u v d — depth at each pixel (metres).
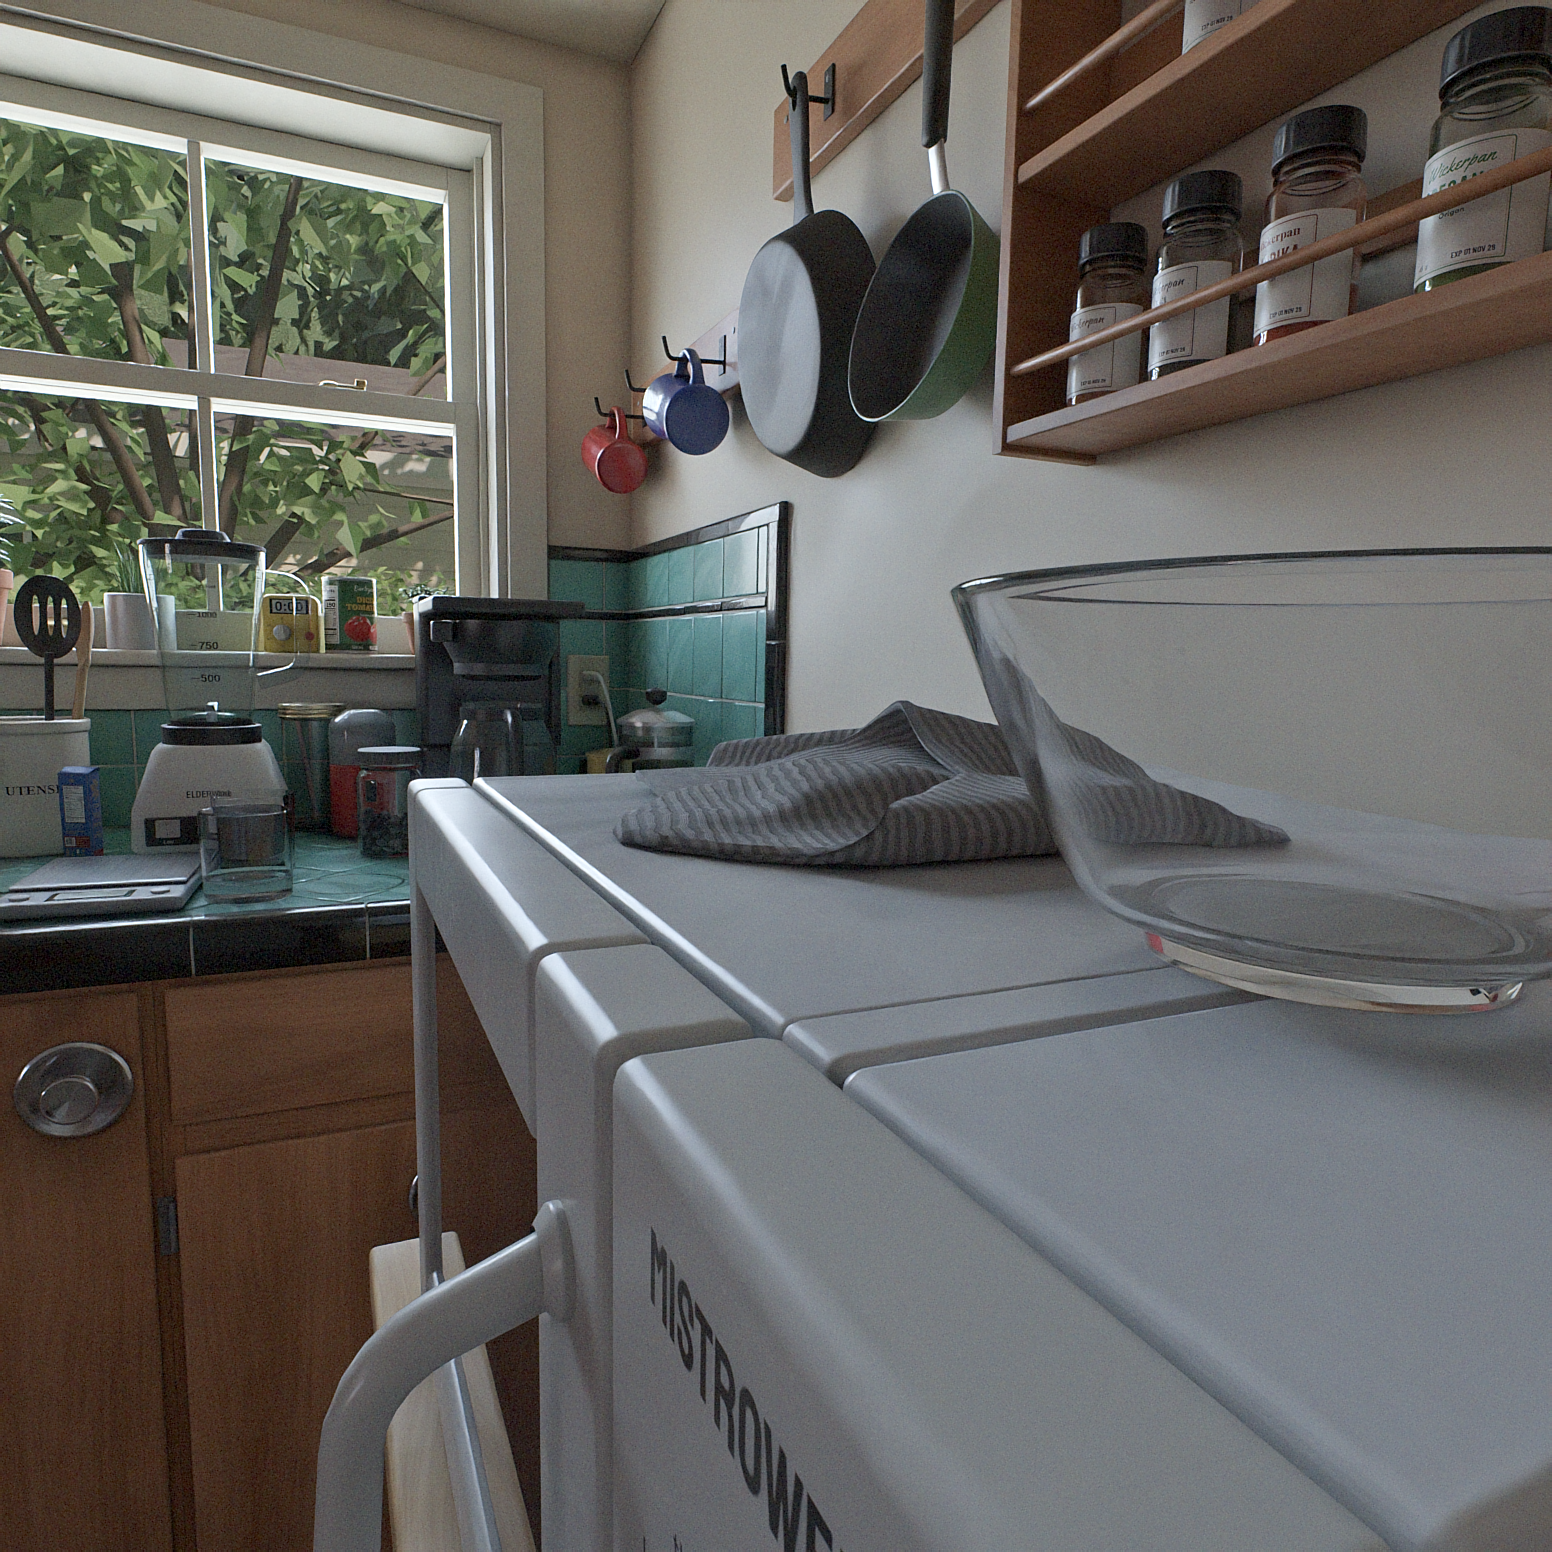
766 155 1.144
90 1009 0.910
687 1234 0.122
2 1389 0.917
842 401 0.918
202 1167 0.964
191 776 1.200
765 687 1.168
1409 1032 0.170
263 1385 1.011
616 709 1.692
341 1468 0.172
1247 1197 0.116
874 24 0.887
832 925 0.232
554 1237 0.182
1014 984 0.192
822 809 0.342
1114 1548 0.069
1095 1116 0.136
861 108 0.912
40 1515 0.942
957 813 0.302
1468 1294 0.098
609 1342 0.166
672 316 1.452
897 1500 0.078
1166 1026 0.171
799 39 1.060
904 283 0.836
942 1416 0.081
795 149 0.959
